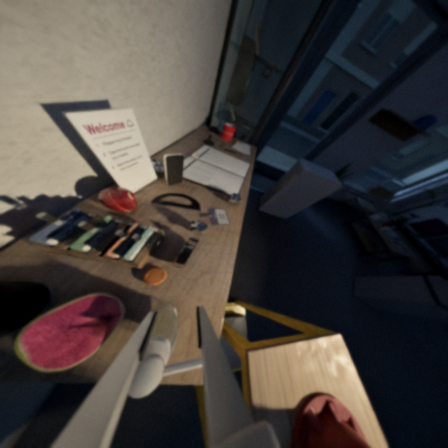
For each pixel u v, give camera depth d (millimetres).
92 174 329
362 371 1098
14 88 174
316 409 285
